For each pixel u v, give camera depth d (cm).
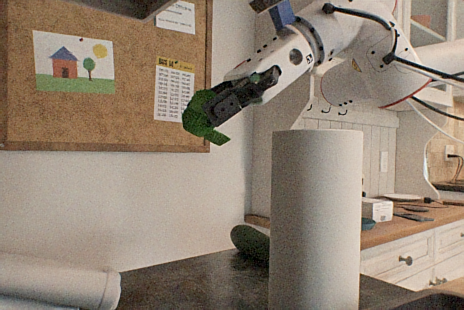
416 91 46.9
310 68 46.1
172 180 111.3
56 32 87.9
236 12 125.7
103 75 95.5
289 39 42.8
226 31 123.1
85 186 94.5
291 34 44.2
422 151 189.8
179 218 113.3
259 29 129.2
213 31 119.6
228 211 126.2
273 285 37.3
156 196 107.9
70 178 92.0
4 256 34.4
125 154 101.3
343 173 33.9
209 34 116.4
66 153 91.2
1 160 82.2
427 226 122.8
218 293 47.4
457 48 60.0
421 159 190.2
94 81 94.1
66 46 89.4
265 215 126.4
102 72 95.3
